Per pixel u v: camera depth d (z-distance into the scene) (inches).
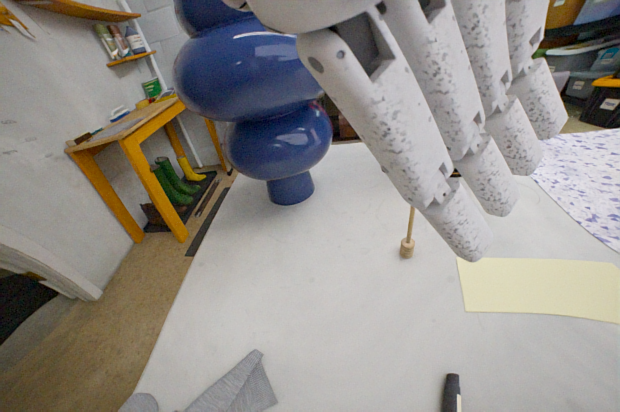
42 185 41.17
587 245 11.97
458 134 2.43
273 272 14.56
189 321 12.60
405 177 2.32
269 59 9.81
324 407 8.76
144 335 42.02
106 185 53.59
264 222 18.12
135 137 45.93
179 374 10.31
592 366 8.19
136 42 58.36
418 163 2.20
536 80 2.71
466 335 9.93
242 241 16.94
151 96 67.57
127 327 43.65
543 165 18.21
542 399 7.66
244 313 12.69
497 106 2.73
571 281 10.59
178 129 84.29
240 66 9.75
